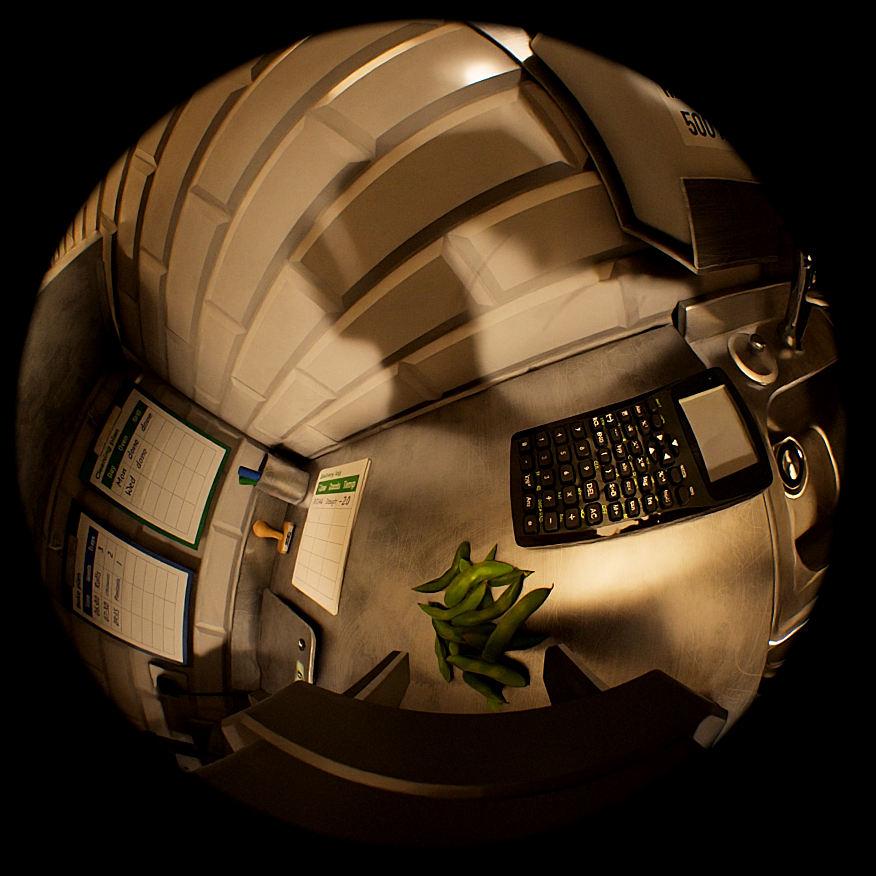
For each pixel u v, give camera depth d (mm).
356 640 183
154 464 230
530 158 68
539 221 107
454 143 68
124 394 181
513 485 154
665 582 75
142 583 138
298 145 57
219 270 132
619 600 89
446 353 222
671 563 78
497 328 191
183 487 273
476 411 241
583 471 124
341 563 250
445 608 156
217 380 273
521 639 105
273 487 370
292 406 319
